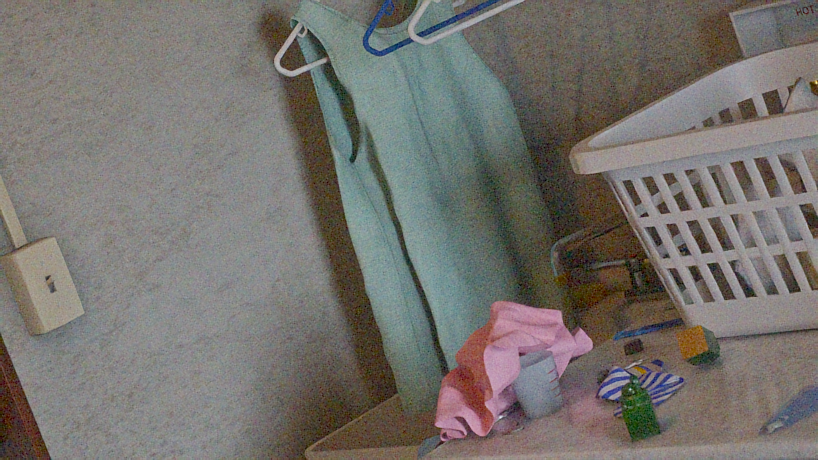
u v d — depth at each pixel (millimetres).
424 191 3443
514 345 2684
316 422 3572
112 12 3411
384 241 3453
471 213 3524
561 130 3728
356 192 3453
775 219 2648
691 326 2825
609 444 2558
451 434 2786
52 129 3326
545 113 3739
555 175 3774
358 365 3635
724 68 3005
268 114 3574
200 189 3479
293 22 3402
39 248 3244
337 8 3683
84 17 3380
